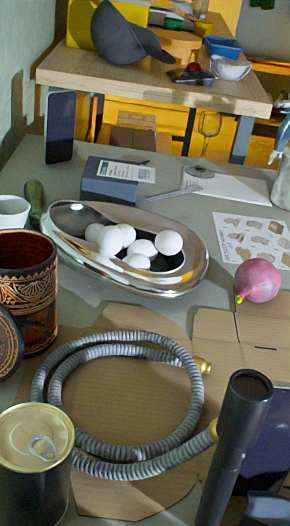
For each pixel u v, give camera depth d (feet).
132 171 3.540
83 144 4.497
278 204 3.969
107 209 3.171
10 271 2.042
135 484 1.866
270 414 1.648
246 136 4.910
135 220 3.172
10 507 1.572
